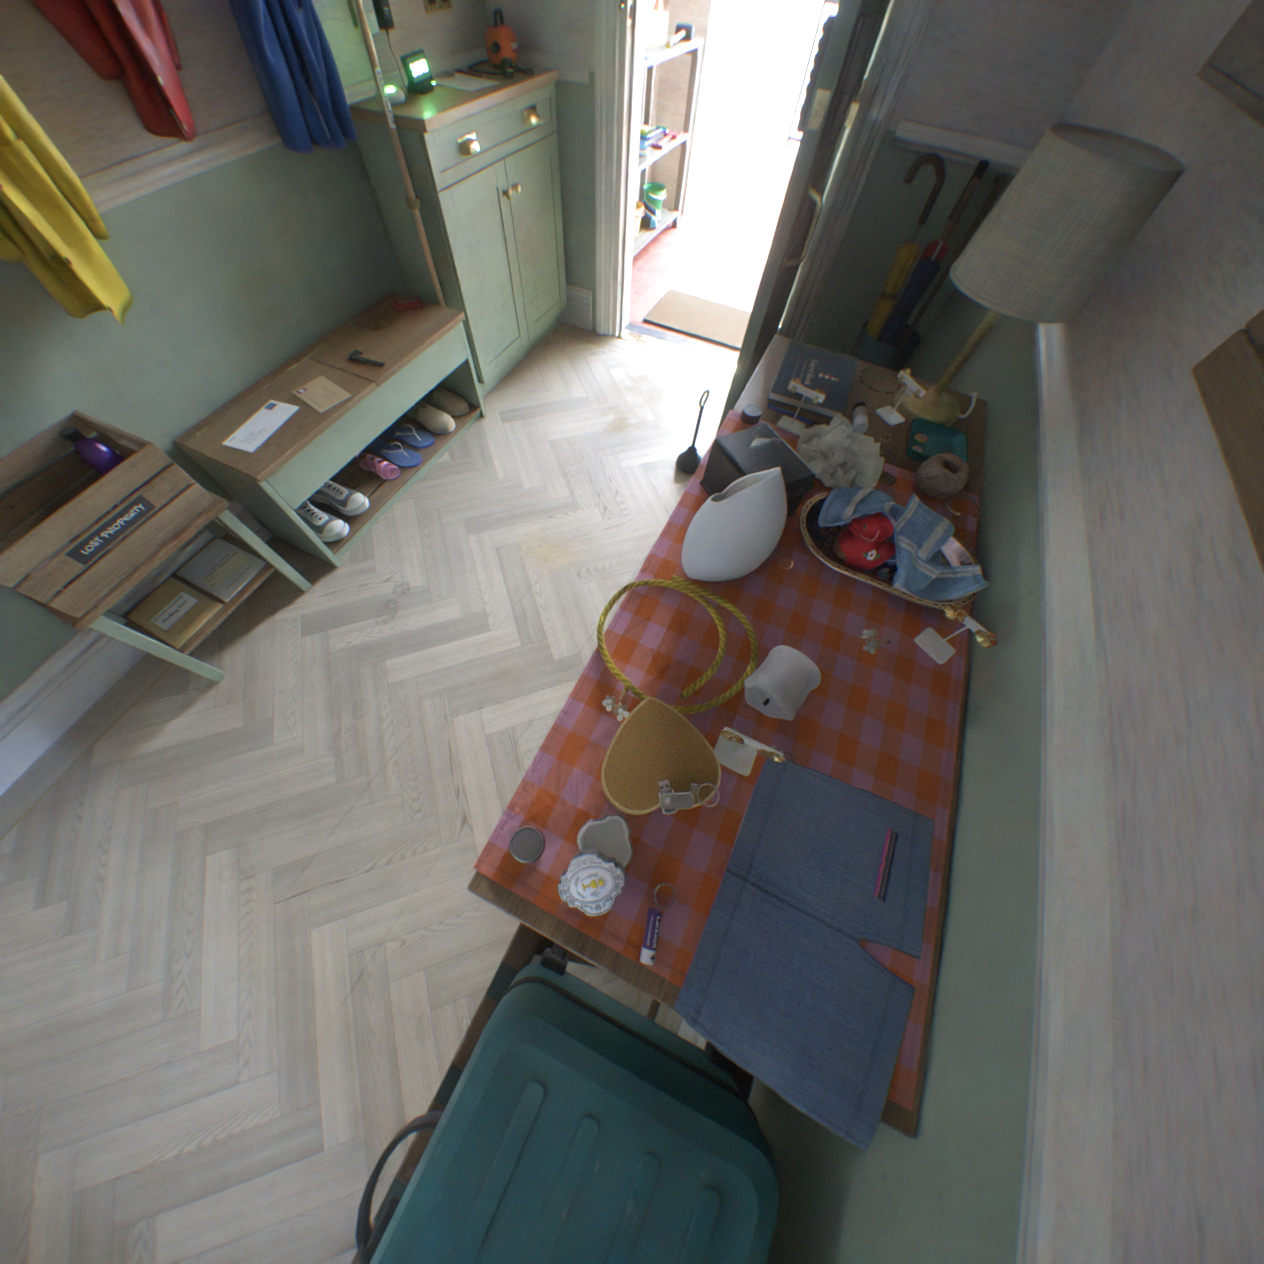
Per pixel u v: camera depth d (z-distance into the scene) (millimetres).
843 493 704
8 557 807
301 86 1045
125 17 753
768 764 516
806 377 872
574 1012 501
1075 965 306
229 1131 873
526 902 446
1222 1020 231
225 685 1341
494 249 1661
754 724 546
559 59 1528
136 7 764
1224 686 303
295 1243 800
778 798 502
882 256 1608
